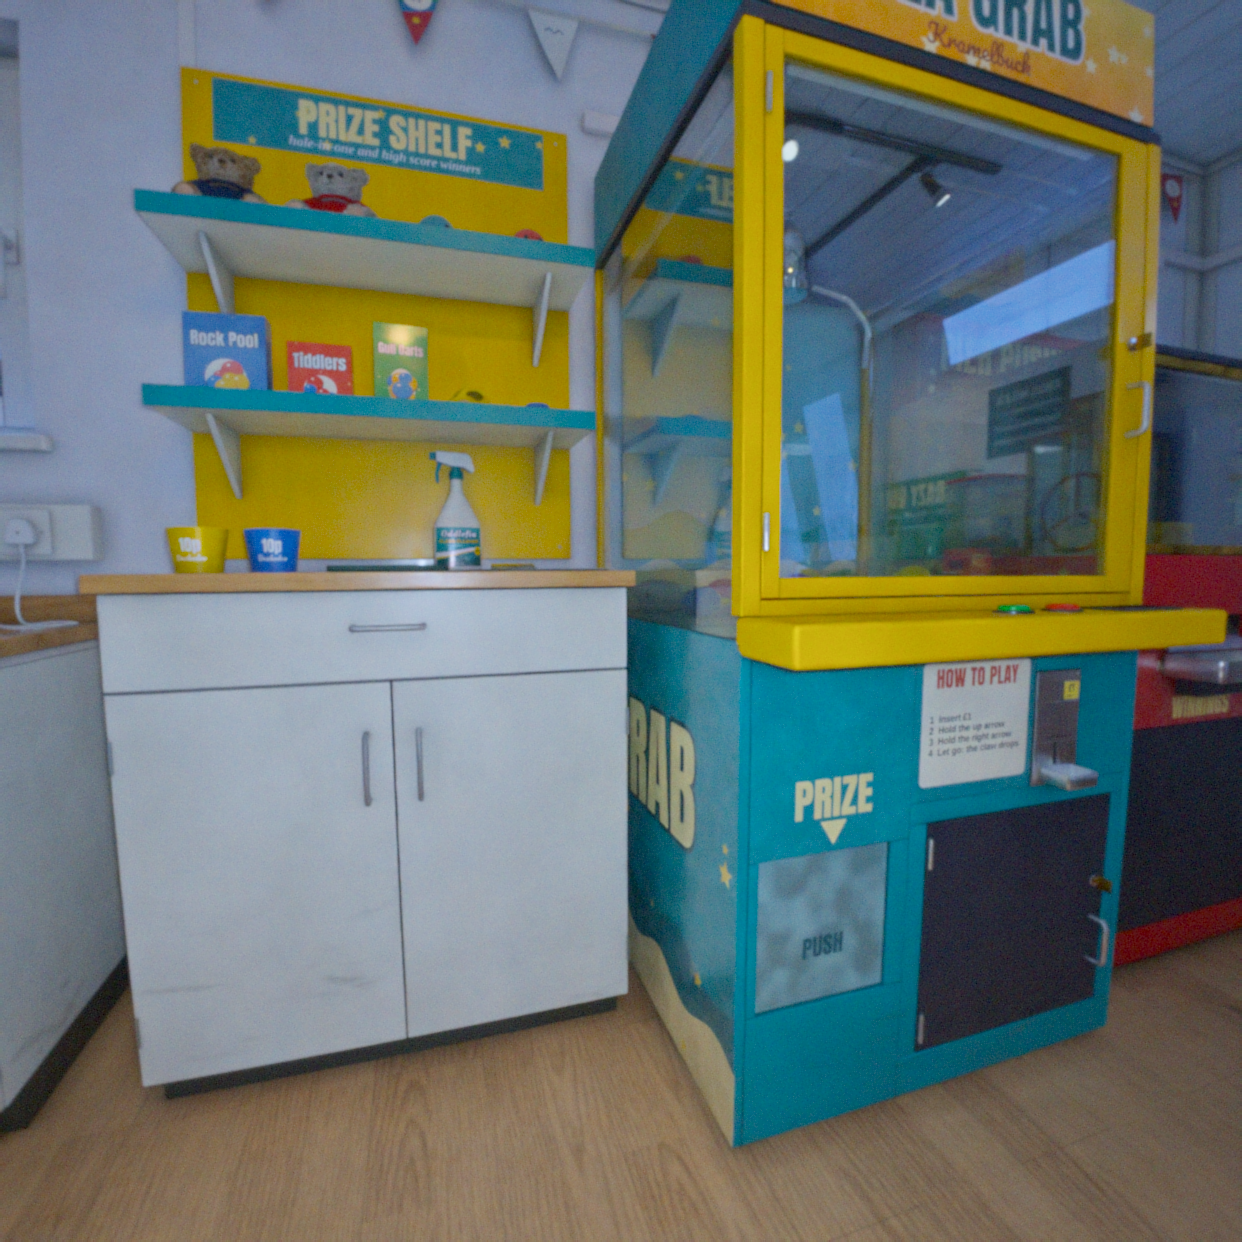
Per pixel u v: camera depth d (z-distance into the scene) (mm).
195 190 1084
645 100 1119
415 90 1361
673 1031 1127
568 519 1529
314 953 1013
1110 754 1077
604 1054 1137
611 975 1174
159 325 1258
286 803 983
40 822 1034
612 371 1508
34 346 1198
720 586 1410
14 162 1228
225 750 951
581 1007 1232
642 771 1253
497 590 1053
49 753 1069
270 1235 806
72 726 1144
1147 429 1041
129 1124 972
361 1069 1098
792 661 724
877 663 755
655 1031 1195
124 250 1228
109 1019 1210
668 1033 1189
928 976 993
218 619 934
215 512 1305
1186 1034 1147
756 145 792
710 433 1596
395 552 1418
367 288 1348
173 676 922
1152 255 1014
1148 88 991
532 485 1497
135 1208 836
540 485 1447
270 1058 1005
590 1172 904
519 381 1468
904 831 953
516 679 1075
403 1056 1130
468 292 1376
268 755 969
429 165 1370
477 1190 876
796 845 896
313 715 984
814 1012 931
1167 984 1293
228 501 1311
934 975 997
